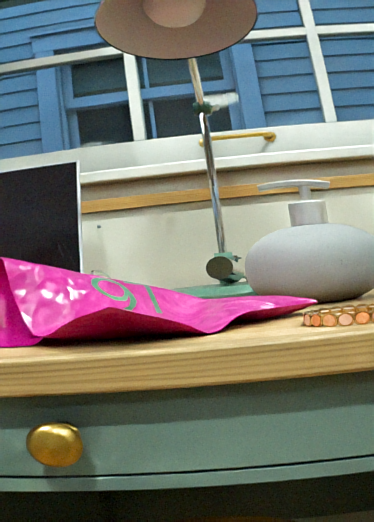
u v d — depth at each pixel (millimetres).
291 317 476
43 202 770
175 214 927
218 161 965
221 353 358
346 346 352
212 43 633
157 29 638
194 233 925
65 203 765
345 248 560
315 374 354
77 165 777
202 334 419
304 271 561
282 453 380
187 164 969
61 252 749
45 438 361
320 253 559
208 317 452
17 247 759
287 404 380
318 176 975
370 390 375
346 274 559
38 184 778
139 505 968
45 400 393
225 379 358
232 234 920
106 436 390
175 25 585
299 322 434
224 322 424
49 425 365
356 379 376
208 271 747
